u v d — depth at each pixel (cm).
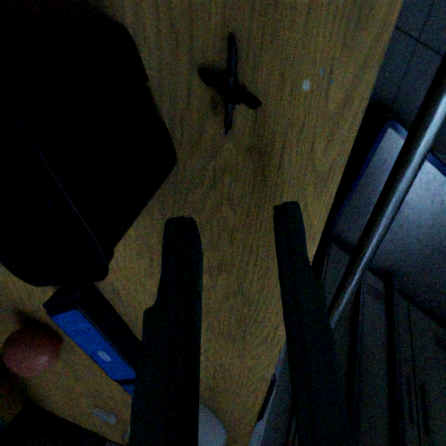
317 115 15.4
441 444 74.2
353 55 13.5
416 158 20.9
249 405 38.5
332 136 15.8
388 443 65.7
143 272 27.3
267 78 15.0
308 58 14.0
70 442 94.3
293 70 14.4
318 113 15.3
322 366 7.6
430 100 18.8
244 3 13.4
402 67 77.7
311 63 14.1
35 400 64.9
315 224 19.4
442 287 98.2
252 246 22.0
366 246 26.4
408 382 79.8
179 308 8.6
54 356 38.8
